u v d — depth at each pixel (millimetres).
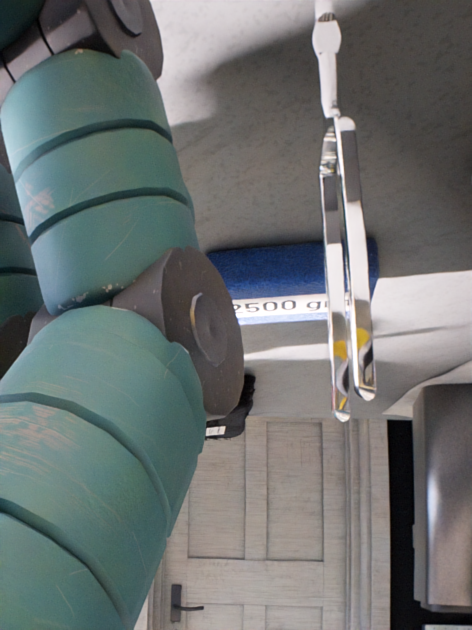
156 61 89
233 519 2389
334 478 2330
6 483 61
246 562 2347
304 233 254
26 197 88
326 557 2299
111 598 65
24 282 111
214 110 183
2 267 107
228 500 2401
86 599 59
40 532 59
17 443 65
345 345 125
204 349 87
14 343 107
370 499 2159
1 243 107
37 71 80
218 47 157
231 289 271
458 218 229
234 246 270
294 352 405
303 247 259
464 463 430
